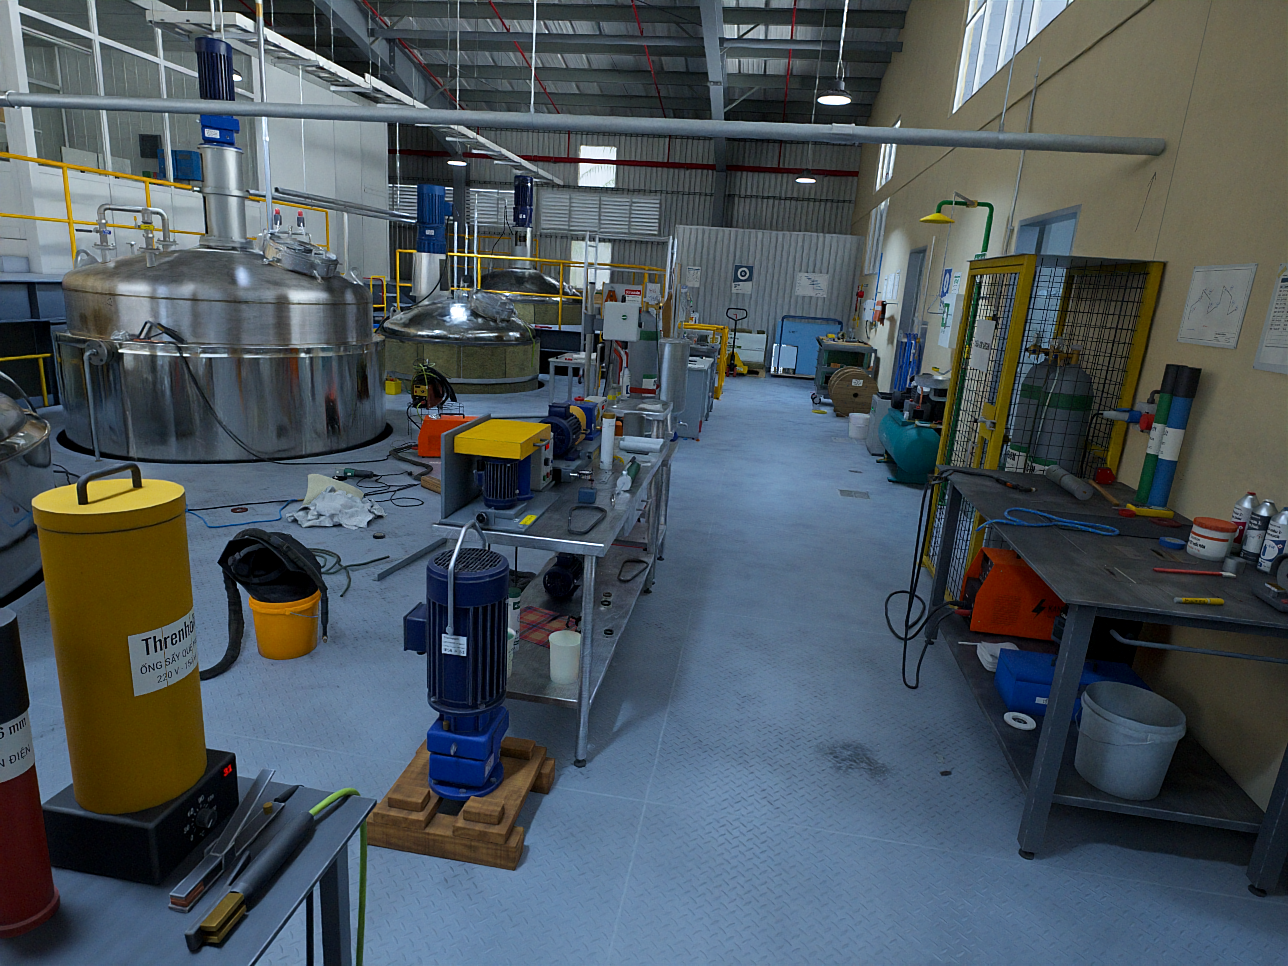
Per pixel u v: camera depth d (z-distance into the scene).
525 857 2.145
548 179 16.383
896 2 11.485
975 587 3.338
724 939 1.921
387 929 1.883
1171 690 2.916
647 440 3.732
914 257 9.353
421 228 10.436
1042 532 2.579
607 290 10.969
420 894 1.995
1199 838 2.415
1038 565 2.247
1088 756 2.316
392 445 6.714
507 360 10.197
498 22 13.205
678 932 1.933
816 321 14.614
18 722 0.849
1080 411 3.542
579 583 3.511
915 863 2.225
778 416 9.867
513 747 2.386
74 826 0.965
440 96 15.997
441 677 2.110
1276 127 2.642
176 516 0.945
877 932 1.974
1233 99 2.914
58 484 5.129
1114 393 3.632
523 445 2.406
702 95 15.386
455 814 2.295
